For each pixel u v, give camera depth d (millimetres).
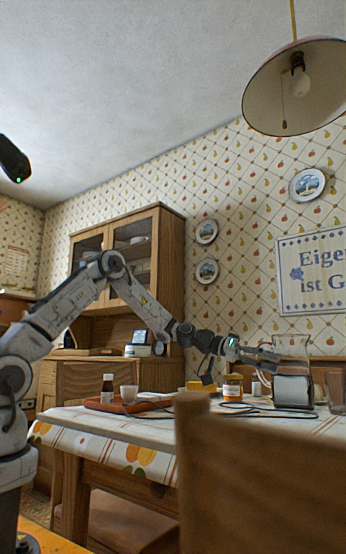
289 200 1770
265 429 156
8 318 3035
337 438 140
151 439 547
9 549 419
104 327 2502
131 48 1635
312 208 1682
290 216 1748
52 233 3317
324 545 133
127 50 1646
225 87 1864
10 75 1804
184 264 2145
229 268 1923
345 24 1502
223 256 1966
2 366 444
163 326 725
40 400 2144
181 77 1801
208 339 697
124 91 1903
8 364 451
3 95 1945
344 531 128
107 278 632
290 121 1066
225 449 172
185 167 2315
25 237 3286
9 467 416
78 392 1094
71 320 556
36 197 3212
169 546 775
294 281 1662
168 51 1648
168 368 1845
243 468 163
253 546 157
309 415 781
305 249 1659
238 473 165
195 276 2042
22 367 465
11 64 1735
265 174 1896
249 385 1643
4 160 569
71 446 643
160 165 2486
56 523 892
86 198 3047
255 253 1836
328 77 952
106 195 2854
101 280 619
